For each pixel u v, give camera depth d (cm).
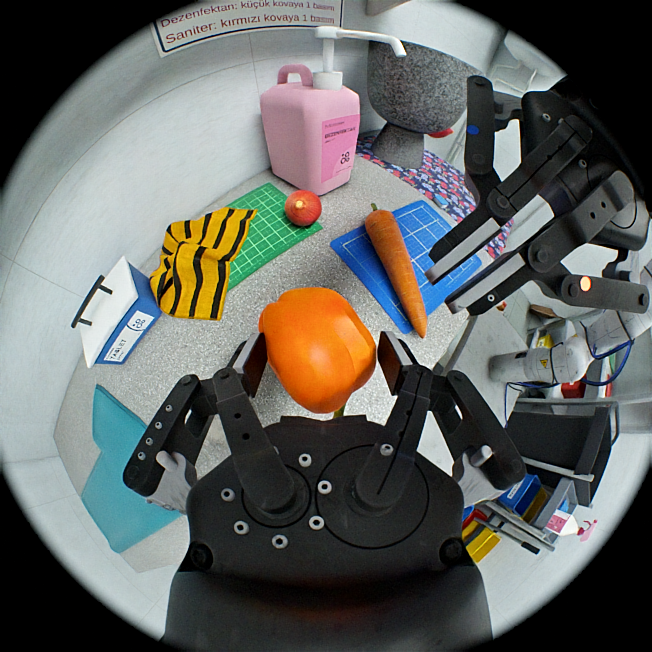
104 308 21.7
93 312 21.4
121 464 22.4
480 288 5.9
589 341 17.6
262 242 35.0
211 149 26.9
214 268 31.9
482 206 5.1
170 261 31.4
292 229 35.8
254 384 10.0
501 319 53.2
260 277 33.5
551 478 35.6
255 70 14.9
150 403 27.5
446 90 15.1
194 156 25.5
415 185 41.1
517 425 70.8
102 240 21.4
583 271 64.2
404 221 37.1
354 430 5.9
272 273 33.7
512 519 31.0
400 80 16.9
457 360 49.7
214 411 8.1
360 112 39.5
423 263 34.7
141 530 16.9
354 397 29.2
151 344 30.1
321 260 34.4
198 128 20.6
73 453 20.3
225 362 29.9
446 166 45.7
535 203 75.3
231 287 32.7
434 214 38.3
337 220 36.8
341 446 5.4
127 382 28.0
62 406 23.6
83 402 25.4
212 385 8.1
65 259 15.0
